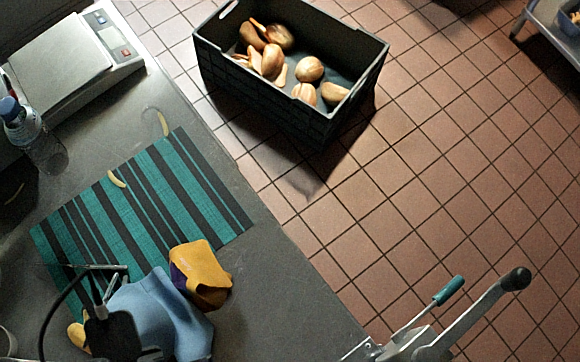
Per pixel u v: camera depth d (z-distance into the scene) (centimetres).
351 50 181.6
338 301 72.4
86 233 73.7
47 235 73.0
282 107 169.0
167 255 73.3
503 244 171.2
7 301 68.6
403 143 184.2
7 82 77.1
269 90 163.1
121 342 38.7
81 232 73.7
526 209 177.0
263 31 184.2
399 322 159.2
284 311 71.4
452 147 184.9
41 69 78.8
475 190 178.7
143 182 77.4
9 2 103.9
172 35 197.9
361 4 209.6
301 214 171.6
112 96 83.4
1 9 103.7
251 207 77.1
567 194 180.5
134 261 72.6
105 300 64.7
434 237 171.0
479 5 215.6
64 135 80.1
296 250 75.0
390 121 187.5
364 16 206.9
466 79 197.7
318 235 169.2
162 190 77.1
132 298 62.1
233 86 179.9
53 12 118.1
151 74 85.4
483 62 202.0
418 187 177.8
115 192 76.5
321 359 69.0
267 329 70.3
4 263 70.9
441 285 164.5
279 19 193.8
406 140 184.8
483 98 194.7
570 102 198.1
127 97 83.4
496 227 173.6
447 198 176.8
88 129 80.7
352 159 180.5
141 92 83.9
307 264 74.3
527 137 189.1
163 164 78.8
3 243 72.1
